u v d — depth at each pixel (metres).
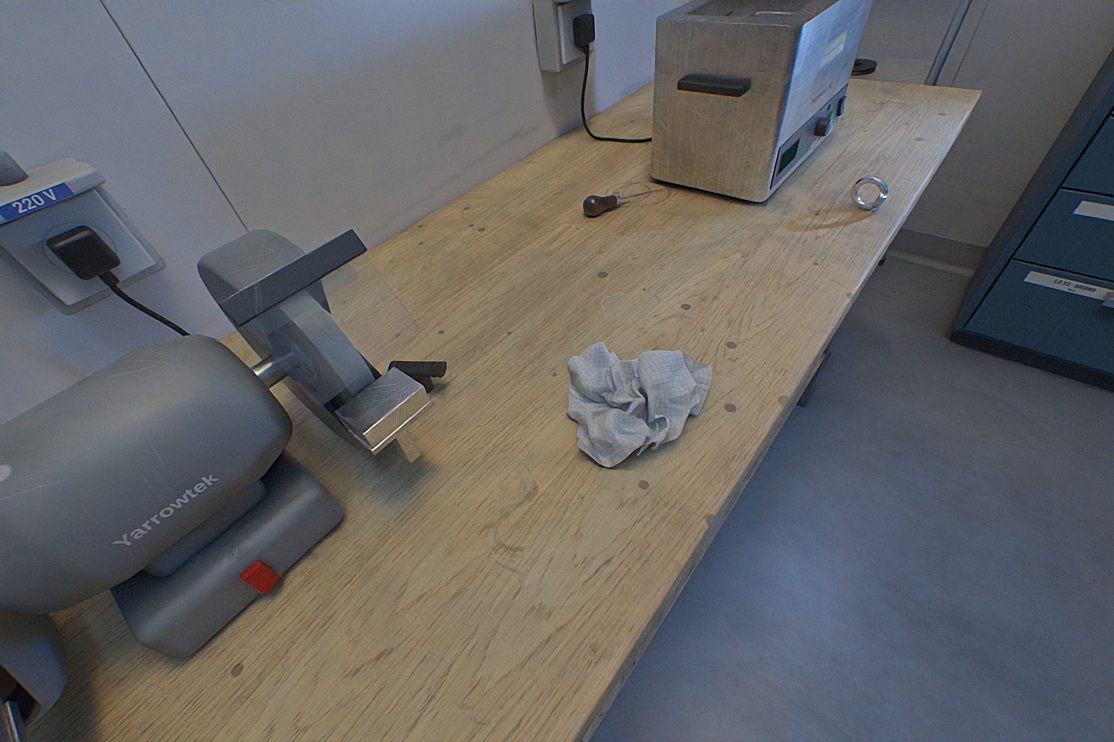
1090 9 1.318
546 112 0.924
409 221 0.788
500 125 0.851
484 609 0.365
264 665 0.355
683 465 0.430
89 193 0.444
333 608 0.378
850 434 1.454
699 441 0.445
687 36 0.620
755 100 0.616
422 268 0.696
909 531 1.241
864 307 1.819
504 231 0.741
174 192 0.537
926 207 1.840
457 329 0.593
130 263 0.487
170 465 0.303
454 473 0.451
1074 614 1.079
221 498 0.339
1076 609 1.085
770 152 0.646
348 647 0.357
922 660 1.052
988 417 1.442
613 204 0.739
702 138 0.690
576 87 0.959
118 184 0.499
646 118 0.987
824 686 1.040
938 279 1.880
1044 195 1.250
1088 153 1.142
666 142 0.729
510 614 0.360
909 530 1.243
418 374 0.499
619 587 0.365
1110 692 0.981
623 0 0.960
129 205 0.512
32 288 0.482
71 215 0.440
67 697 0.355
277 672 0.351
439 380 0.536
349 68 0.624
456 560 0.393
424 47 0.688
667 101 0.689
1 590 0.266
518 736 0.309
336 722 0.325
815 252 0.620
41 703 0.287
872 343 1.692
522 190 0.828
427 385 0.518
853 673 1.050
